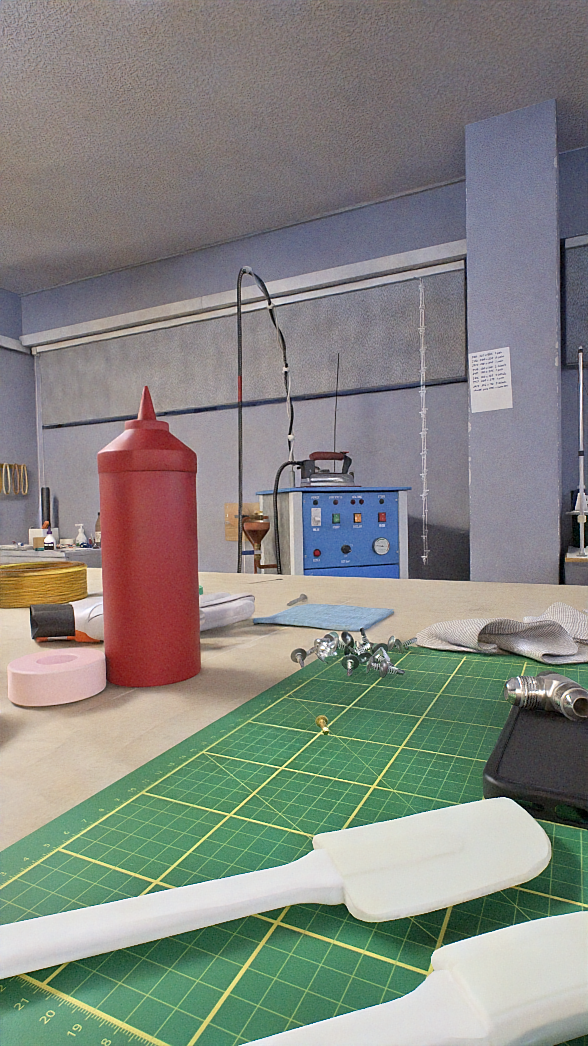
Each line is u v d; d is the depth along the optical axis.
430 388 2.571
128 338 3.254
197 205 2.570
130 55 1.717
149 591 0.442
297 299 2.765
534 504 2.012
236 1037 0.148
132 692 0.440
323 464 2.812
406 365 2.559
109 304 3.269
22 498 3.580
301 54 1.727
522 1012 0.138
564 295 2.322
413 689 0.423
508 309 2.026
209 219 2.696
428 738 0.334
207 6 1.556
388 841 0.211
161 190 2.443
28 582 0.842
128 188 2.423
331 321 2.706
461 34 1.667
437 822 0.226
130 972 0.169
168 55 1.720
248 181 2.390
